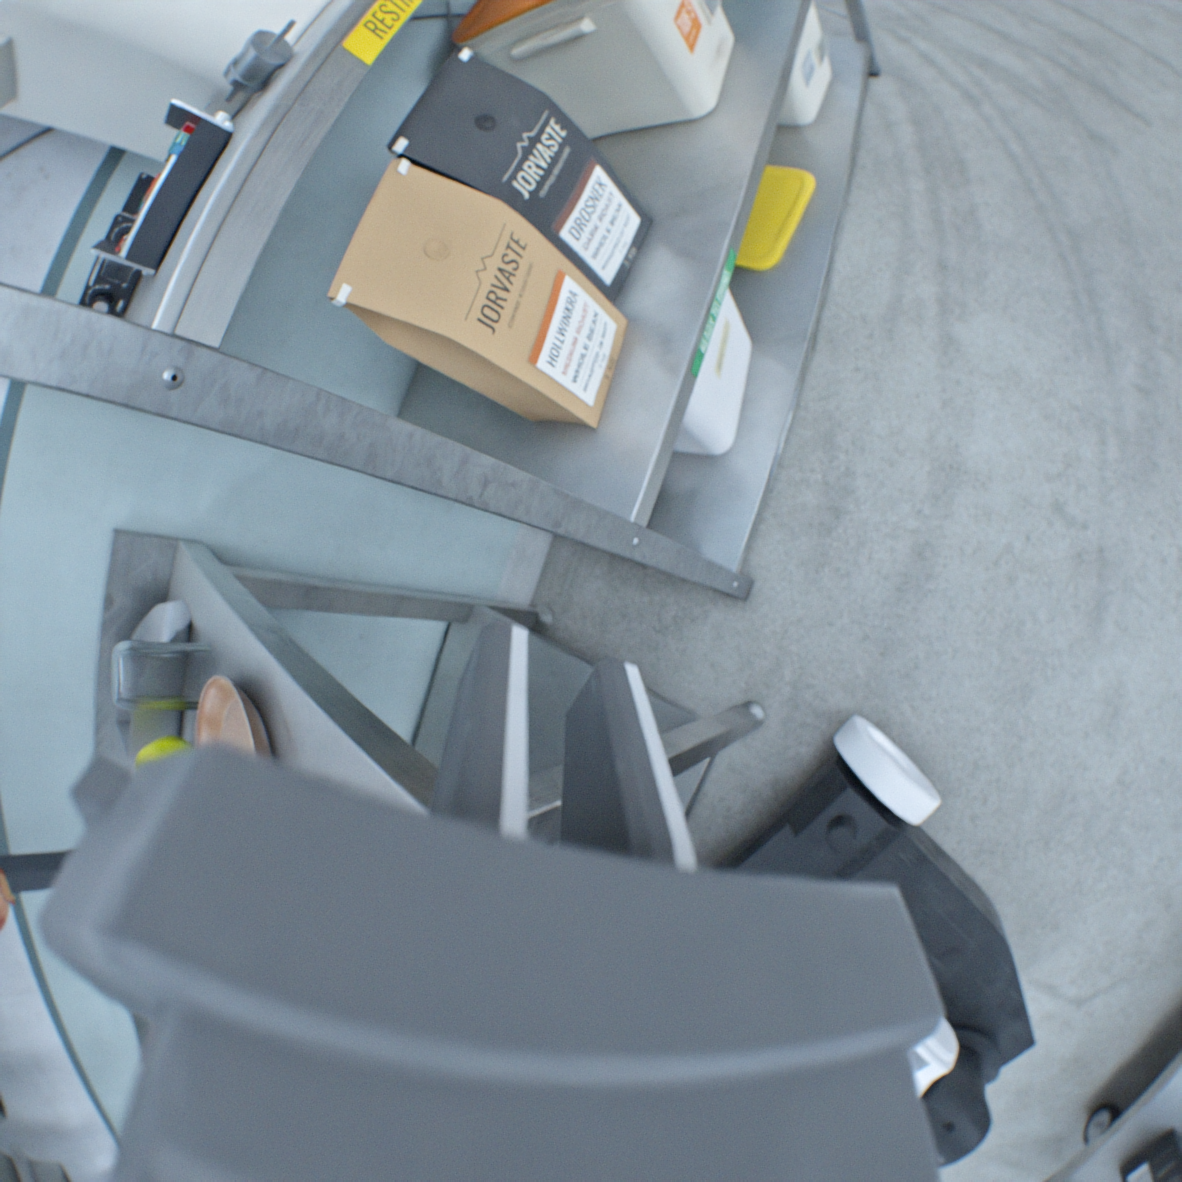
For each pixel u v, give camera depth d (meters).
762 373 0.832
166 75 0.163
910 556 0.780
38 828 0.472
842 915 0.054
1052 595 0.629
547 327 0.445
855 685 0.816
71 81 0.140
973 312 0.707
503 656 0.097
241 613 0.427
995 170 0.638
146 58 0.141
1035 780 0.613
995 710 0.672
